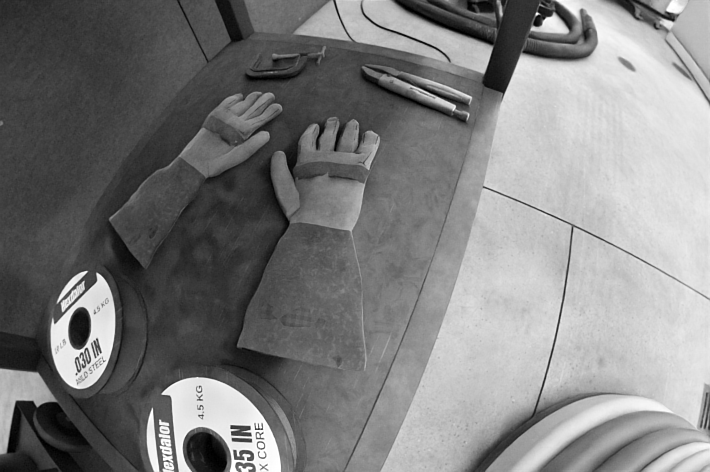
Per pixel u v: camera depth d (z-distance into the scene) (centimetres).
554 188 62.1
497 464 37.1
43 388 48.0
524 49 80.8
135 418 29.6
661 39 102.3
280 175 39.5
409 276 35.6
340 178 38.1
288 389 31.3
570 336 49.6
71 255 40.1
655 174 63.0
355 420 29.7
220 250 38.2
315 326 31.7
